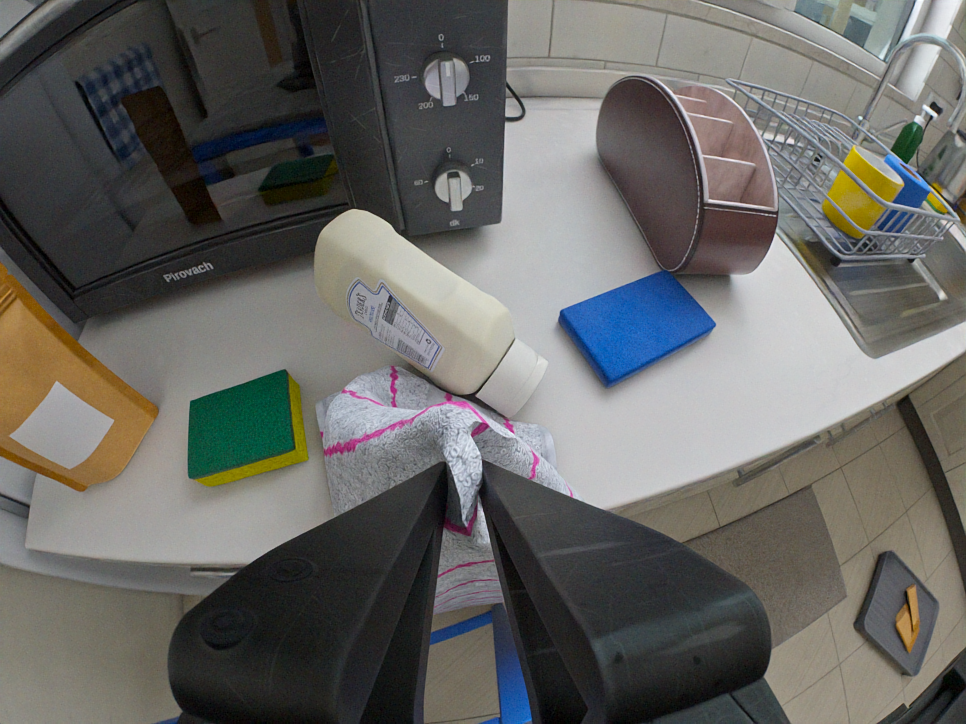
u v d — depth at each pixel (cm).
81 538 16.9
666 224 28.2
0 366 10.4
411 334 20.3
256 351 26.1
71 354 14.9
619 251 31.8
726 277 30.5
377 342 26.5
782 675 71.0
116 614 55.8
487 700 75.9
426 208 27.9
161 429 22.3
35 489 18.1
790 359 25.8
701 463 21.6
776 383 24.6
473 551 11.2
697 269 27.2
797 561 89.8
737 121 24.6
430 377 23.2
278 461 20.5
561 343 26.4
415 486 7.8
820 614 78.8
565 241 32.3
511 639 36.2
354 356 25.8
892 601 72.4
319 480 21.1
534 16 42.4
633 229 33.6
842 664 67.9
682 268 27.0
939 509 89.4
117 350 26.2
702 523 100.5
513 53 47.4
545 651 5.6
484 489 9.0
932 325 28.2
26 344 11.5
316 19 14.4
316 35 15.2
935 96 44.7
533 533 5.3
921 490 95.8
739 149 25.4
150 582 31.3
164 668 62.9
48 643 32.4
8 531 14.5
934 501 91.9
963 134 37.3
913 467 101.9
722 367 25.4
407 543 5.3
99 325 28.0
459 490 8.4
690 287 29.6
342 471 13.8
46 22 5.5
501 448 11.0
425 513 6.8
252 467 19.9
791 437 22.2
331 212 26.3
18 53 6.6
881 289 31.6
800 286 30.5
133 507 18.9
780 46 45.1
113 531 17.8
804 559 89.7
